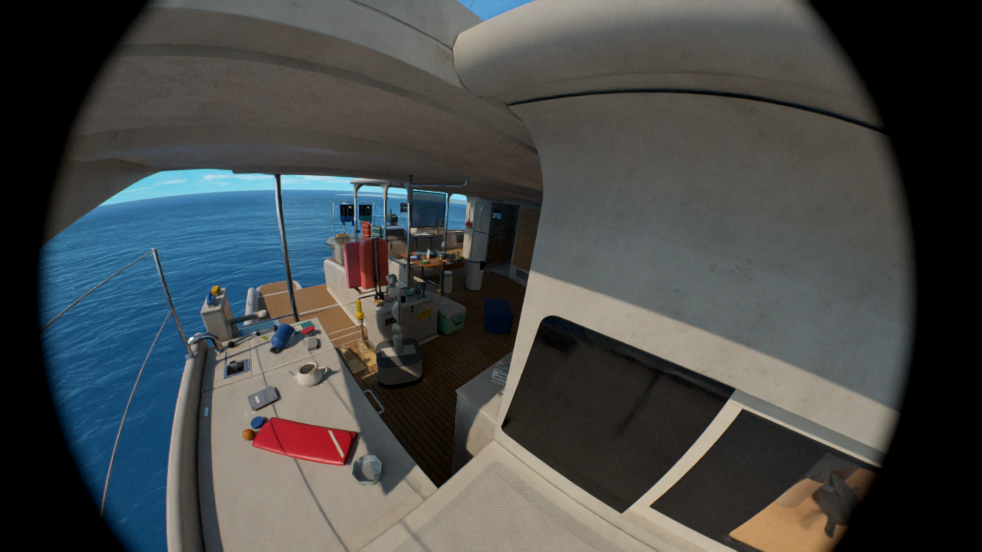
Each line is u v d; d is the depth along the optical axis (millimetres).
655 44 112
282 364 1082
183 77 149
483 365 2705
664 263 344
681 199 293
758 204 214
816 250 173
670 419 364
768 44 61
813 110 86
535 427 612
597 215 404
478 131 534
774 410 254
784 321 222
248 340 1191
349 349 2661
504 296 4817
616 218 382
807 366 196
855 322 138
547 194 457
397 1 149
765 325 244
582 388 491
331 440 735
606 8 111
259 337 1240
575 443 528
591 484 511
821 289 177
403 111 421
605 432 466
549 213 470
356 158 1049
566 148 359
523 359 602
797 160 140
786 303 218
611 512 482
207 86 194
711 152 217
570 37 143
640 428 408
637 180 325
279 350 1175
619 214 376
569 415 527
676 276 334
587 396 485
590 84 212
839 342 158
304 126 486
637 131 259
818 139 103
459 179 1920
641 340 393
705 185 256
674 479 397
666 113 207
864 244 114
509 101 297
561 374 523
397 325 2180
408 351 2322
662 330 364
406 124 510
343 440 746
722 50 86
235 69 180
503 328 3383
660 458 381
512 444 704
